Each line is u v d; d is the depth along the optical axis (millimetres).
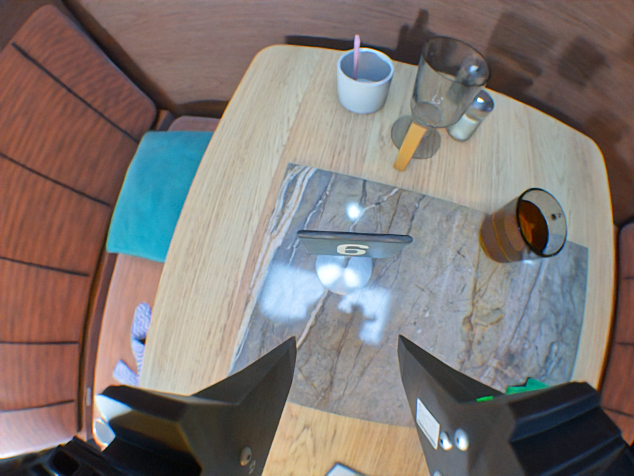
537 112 341
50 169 382
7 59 189
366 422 259
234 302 296
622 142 311
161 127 695
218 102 664
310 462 249
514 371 257
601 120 306
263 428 75
